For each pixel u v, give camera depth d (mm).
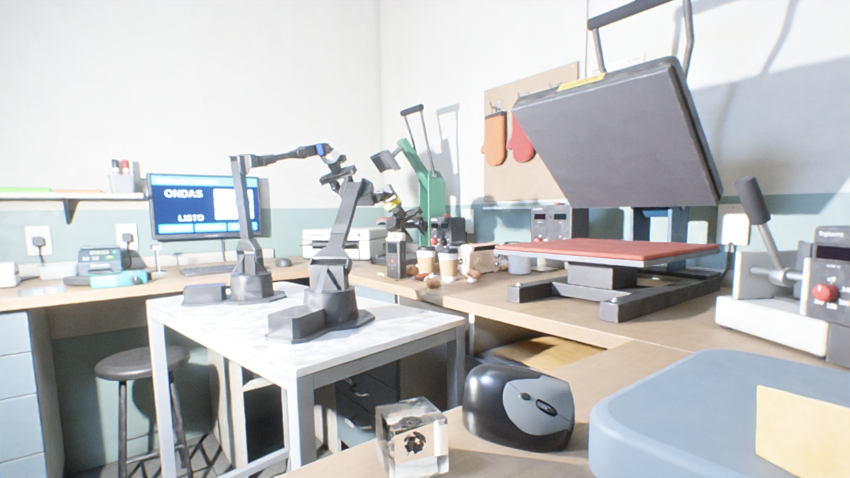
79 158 1754
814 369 456
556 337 1268
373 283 1459
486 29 1877
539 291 1100
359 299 1322
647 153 980
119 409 1672
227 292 1478
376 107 2562
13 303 1227
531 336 1317
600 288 1024
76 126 1740
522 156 1710
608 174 1100
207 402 2129
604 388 550
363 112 2513
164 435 1395
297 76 2263
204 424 2129
